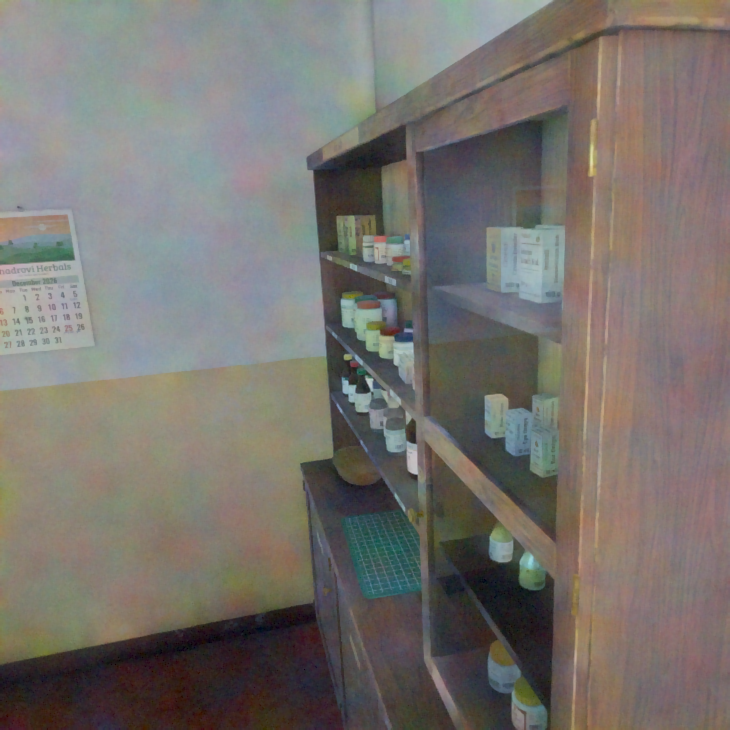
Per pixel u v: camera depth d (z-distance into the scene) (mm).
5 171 2068
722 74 571
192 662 2559
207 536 2551
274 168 2271
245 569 2629
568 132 602
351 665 1803
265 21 2148
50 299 2187
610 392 625
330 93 2256
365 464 2431
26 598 2431
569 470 670
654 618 714
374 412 1941
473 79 793
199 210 2243
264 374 2446
